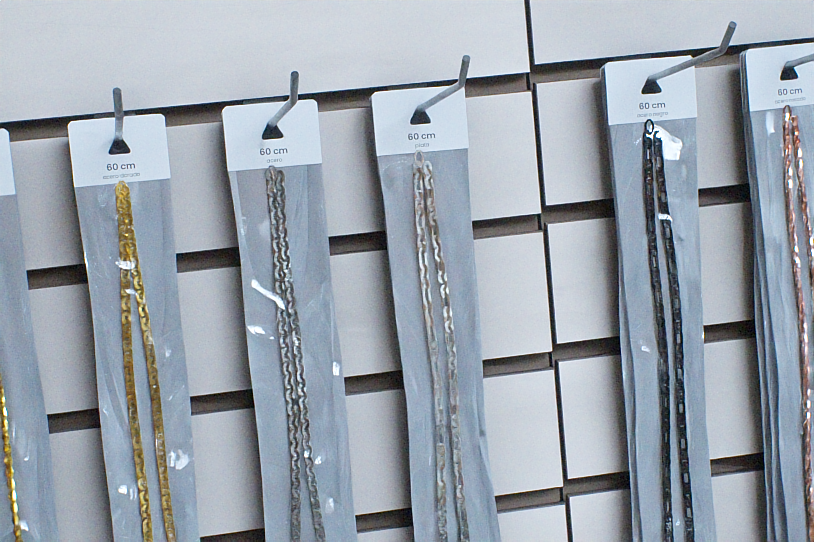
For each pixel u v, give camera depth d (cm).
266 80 92.3
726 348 99.0
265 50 92.1
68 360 92.1
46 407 92.2
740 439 99.8
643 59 93.7
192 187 92.3
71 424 93.7
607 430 98.2
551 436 97.6
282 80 92.5
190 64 91.5
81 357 92.2
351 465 95.7
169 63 91.3
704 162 97.4
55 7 89.9
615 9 95.4
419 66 93.8
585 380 97.6
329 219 93.8
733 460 101.1
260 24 91.9
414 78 93.8
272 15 92.0
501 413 96.9
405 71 93.7
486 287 95.9
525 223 97.2
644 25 95.8
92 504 93.2
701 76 96.8
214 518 94.6
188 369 93.3
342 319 94.6
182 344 90.8
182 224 92.4
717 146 97.5
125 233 89.4
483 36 94.2
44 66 90.1
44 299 91.5
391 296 95.0
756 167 95.9
